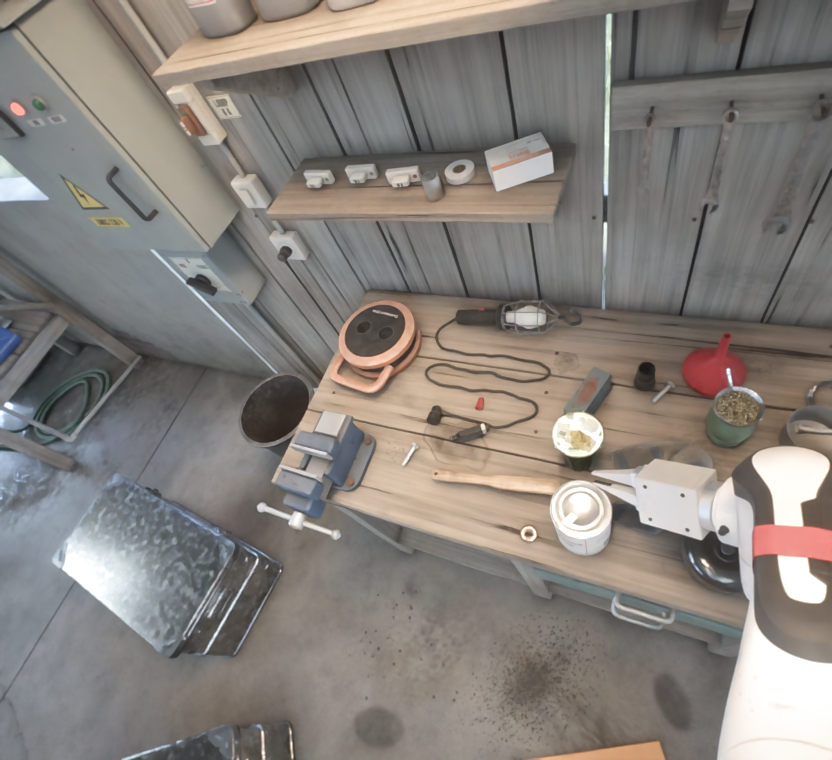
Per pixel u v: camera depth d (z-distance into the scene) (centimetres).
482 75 76.7
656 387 100.6
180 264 146.4
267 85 83.5
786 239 83.1
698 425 93.9
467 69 76.7
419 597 175.3
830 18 56.3
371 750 154.2
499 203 78.6
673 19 61.7
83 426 264.3
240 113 100.4
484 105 81.1
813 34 58.1
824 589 32.8
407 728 154.5
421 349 124.6
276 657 178.7
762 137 70.3
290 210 96.0
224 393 260.4
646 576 83.0
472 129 85.9
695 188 80.9
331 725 161.4
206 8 68.4
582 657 150.9
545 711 146.3
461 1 53.1
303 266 144.5
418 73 80.1
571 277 110.1
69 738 185.1
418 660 164.3
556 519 79.1
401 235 117.6
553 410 104.8
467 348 120.4
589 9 46.7
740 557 49.5
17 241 209.2
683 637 145.8
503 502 97.4
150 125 103.9
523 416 106.1
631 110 71.5
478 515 97.5
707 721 133.9
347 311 159.4
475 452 104.9
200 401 262.7
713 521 59.8
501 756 143.6
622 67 68.7
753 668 32.0
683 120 70.2
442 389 116.1
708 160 76.0
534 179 79.2
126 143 100.0
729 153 74.0
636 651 147.5
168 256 144.5
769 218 74.5
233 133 106.3
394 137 93.1
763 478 44.4
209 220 121.6
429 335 126.2
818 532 36.1
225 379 265.9
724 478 87.5
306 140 101.2
